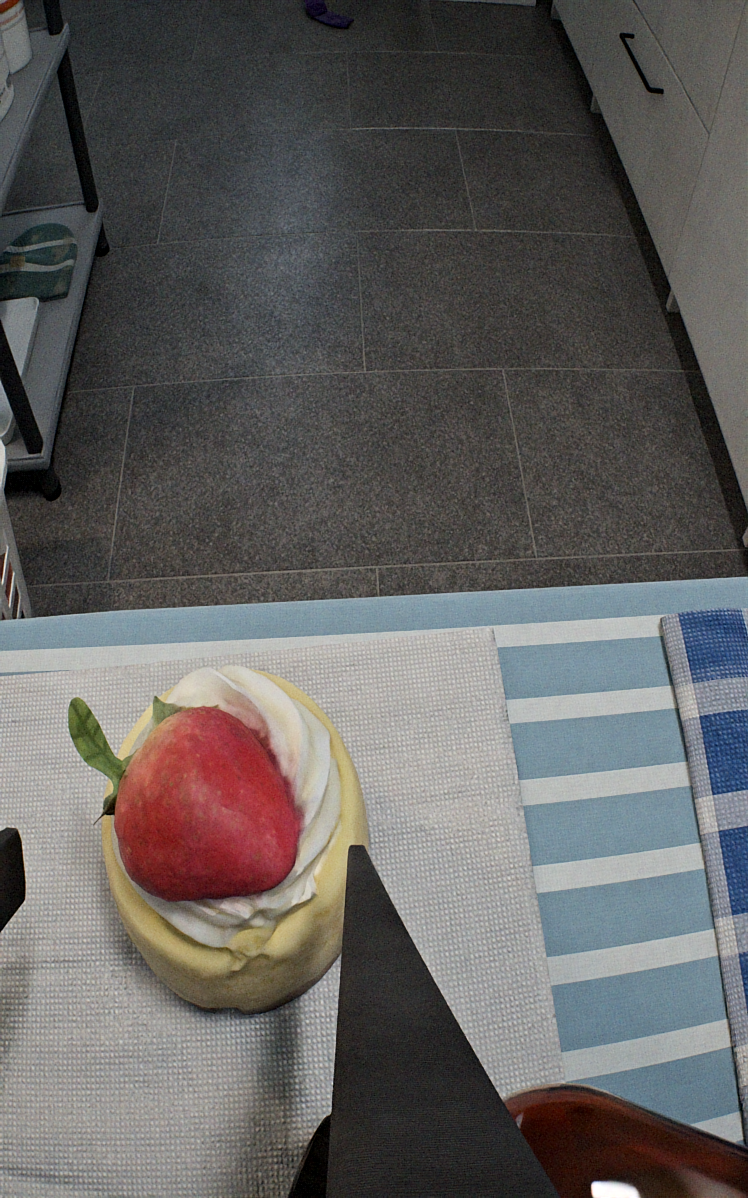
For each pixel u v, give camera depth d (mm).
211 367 1505
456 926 230
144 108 1953
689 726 260
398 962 122
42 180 1799
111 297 1594
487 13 2284
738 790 249
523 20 2276
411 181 1813
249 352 1526
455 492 1389
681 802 251
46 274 1462
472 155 1879
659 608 285
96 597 1263
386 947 127
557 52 2183
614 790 252
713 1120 205
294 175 1808
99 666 265
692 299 1479
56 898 227
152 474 1382
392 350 1543
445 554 1329
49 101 1983
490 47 2168
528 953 227
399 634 276
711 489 1423
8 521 1103
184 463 1395
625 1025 218
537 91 2057
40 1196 187
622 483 1417
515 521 1367
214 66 2062
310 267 1650
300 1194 169
